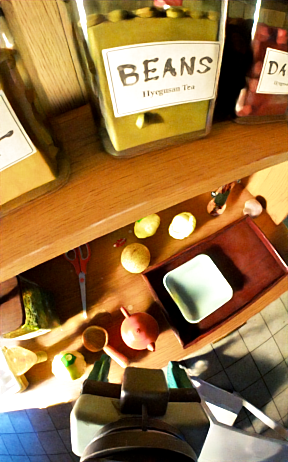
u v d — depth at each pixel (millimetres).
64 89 200
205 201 547
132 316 374
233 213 522
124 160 164
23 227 141
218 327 369
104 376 157
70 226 137
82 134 192
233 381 919
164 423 83
